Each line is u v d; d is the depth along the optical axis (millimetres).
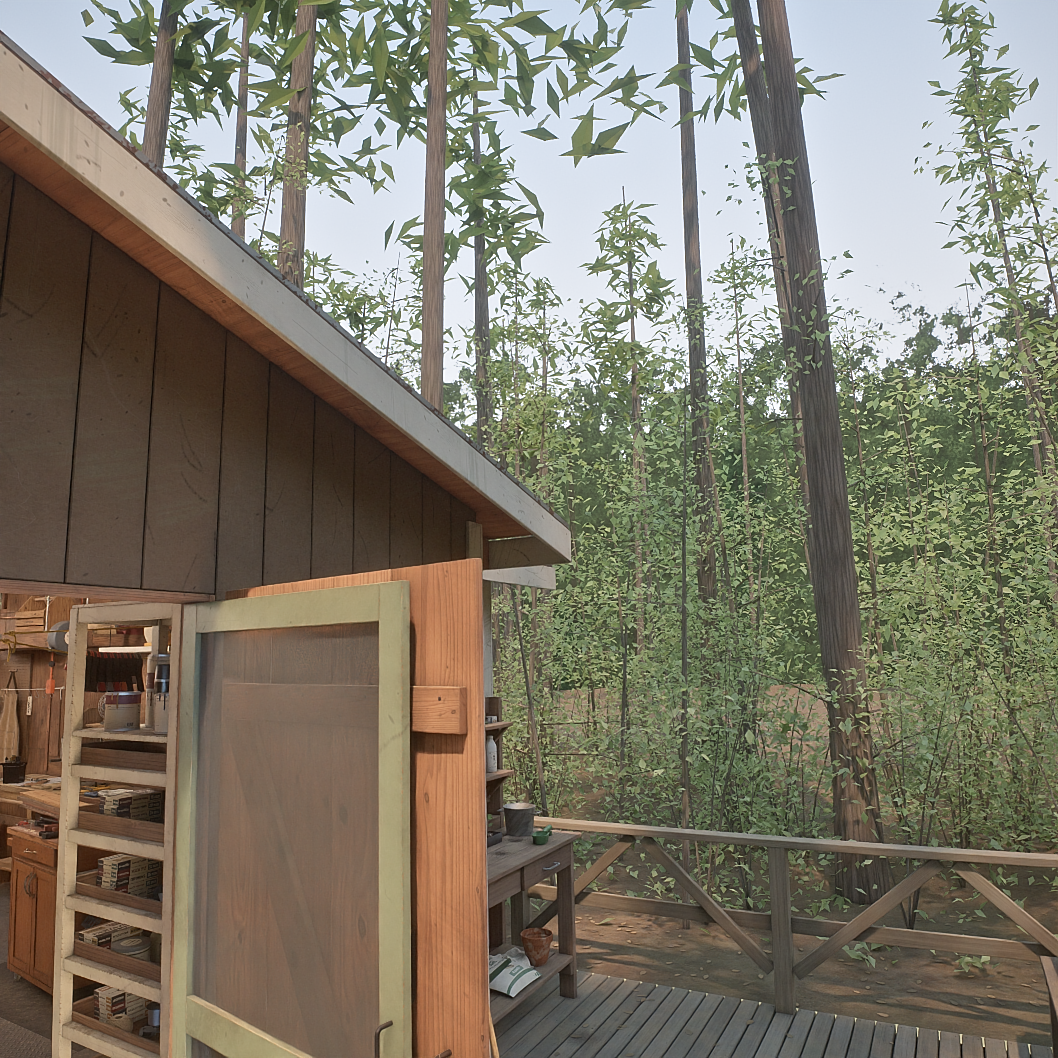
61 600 6300
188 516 2074
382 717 1557
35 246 1759
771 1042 3529
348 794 1626
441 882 1492
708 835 4108
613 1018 3832
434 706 1524
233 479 2222
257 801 1824
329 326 2186
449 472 3036
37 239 1764
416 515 2994
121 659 3751
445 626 1558
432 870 1511
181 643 2143
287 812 1751
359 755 1612
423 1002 1489
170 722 2250
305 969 1656
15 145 1656
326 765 1677
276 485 2368
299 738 1746
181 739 2043
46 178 1744
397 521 2885
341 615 1674
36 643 5791
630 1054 3463
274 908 1796
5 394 1673
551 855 3954
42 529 1721
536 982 3767
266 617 1852
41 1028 3738
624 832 4332
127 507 1916
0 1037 3632
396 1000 1450
